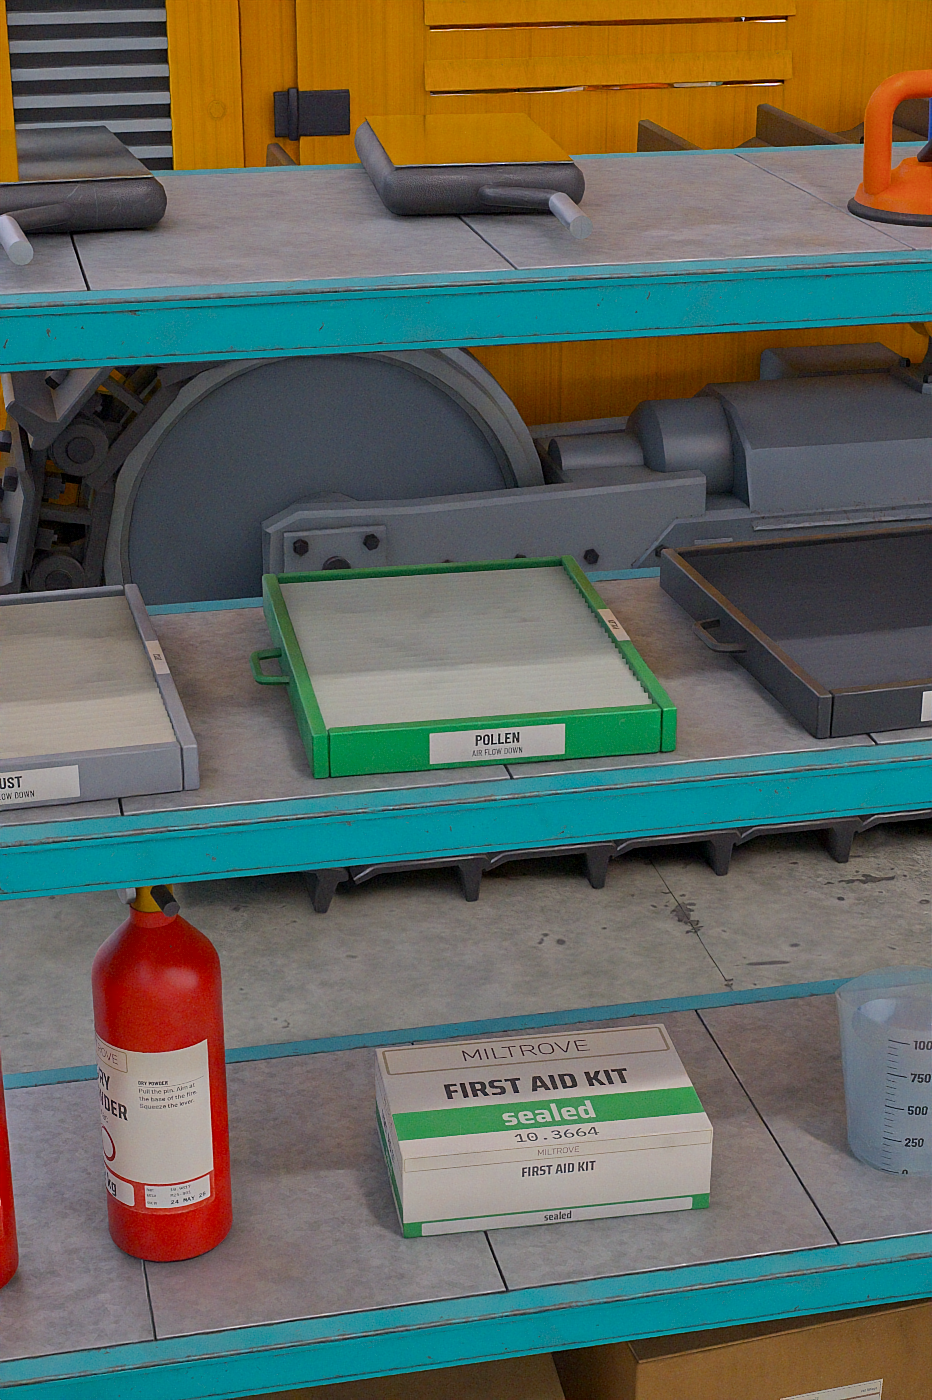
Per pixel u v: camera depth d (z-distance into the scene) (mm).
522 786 1668
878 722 1749
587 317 1530
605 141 3775
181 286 1493
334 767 1674
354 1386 2054
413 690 1756
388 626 1870
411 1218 1910
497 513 3446
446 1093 1973
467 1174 1903
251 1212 1951
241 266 1542
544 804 1662
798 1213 1950
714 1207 1958
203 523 3465
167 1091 1821
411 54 3654
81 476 3350
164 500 3437
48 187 1615
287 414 3431
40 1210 1954
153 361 1477
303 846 1633
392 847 1649
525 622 1878
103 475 3355
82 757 1627
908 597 1936
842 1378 2084
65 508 3384
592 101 3745
